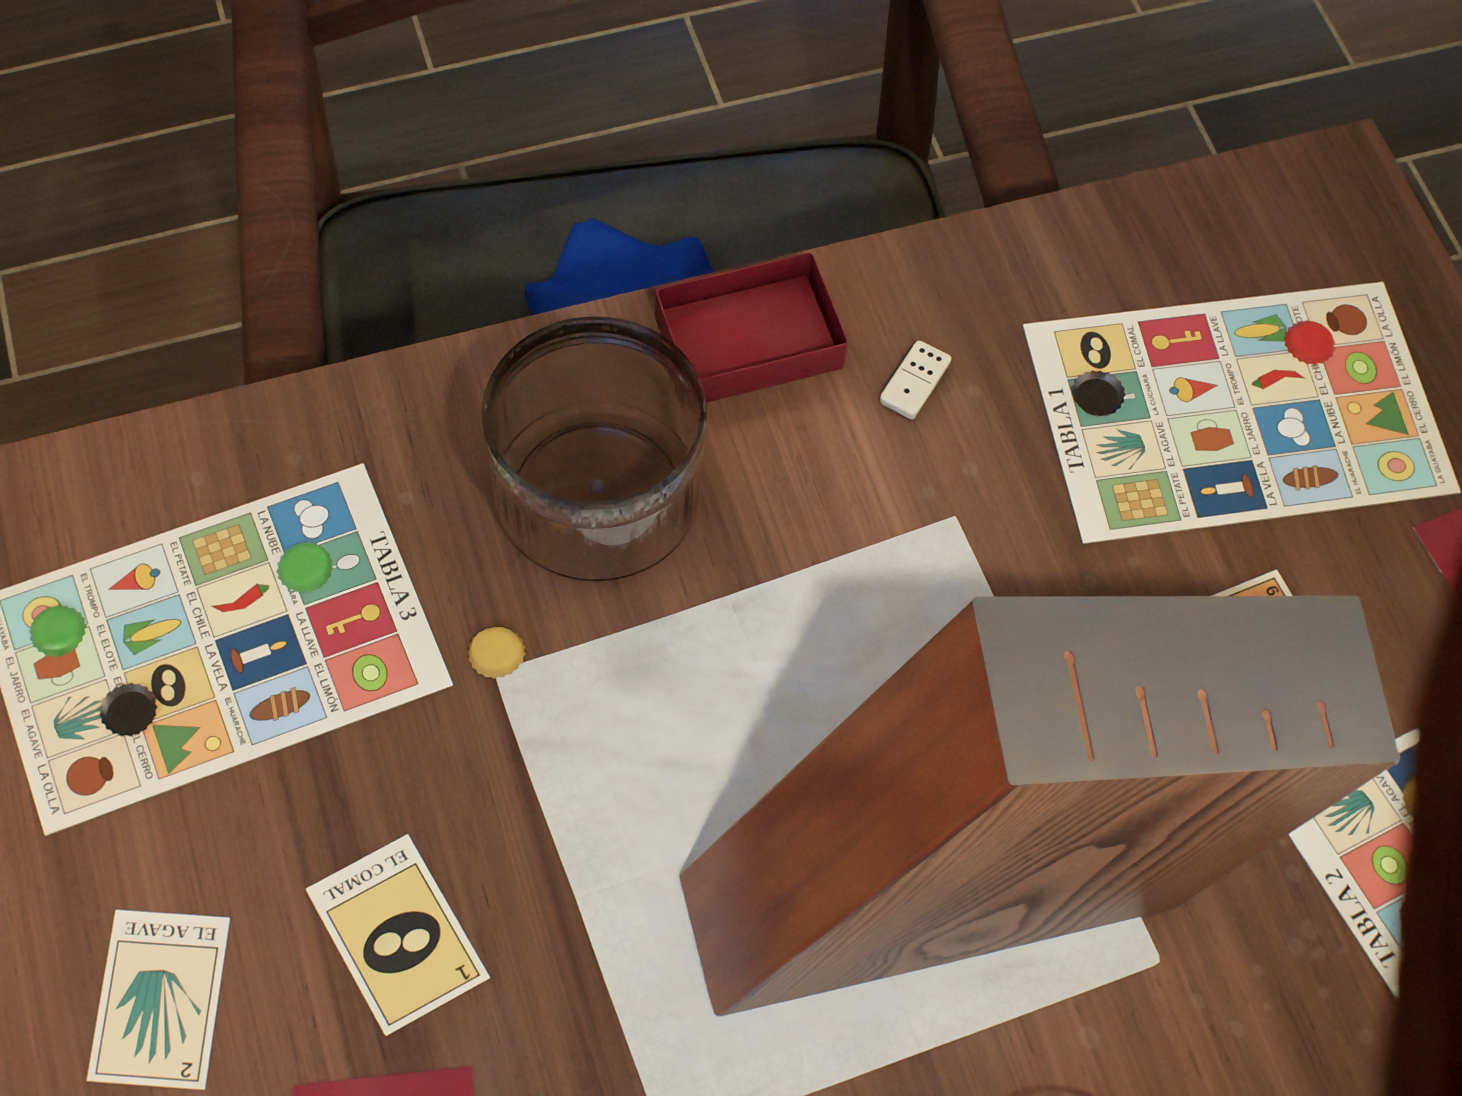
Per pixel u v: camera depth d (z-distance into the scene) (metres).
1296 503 1.253
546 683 1.186
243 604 1.202
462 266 1.673
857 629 1.208
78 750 1.157
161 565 1.212
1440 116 2.374
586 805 1.153
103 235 2.242
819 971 1.067
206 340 2.184
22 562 1.212
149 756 1.157
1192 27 2.423
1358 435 1.277
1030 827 0.946
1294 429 1.278
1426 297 1.329
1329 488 1.259
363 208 1.710
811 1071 1.088
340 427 1.261
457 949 1.113
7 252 2.229
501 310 1.653
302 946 1.112
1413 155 2.347
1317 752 0.977
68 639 1.182
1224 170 1.371
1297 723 0.977
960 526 1.242
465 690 1.184
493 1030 1.094
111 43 2.366
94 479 1.239
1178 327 1.310
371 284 1.667
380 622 1.200
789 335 1.289
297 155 1.479
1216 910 1.136
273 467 1.247
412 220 1.699
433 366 1.283
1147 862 1.041
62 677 1.177
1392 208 1.361
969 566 1.229
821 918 1.011
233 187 2.276
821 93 2.359
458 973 1.107
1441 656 0.165
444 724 1.174
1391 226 1.354
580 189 1.721
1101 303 1.319
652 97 2.350
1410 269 1.339
